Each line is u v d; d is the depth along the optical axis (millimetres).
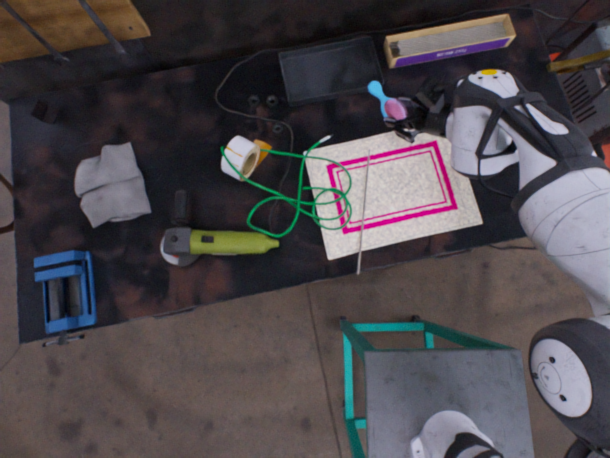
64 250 892
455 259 1685
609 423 282
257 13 925
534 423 1542
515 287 1659
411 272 1673
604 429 286
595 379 286
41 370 1586
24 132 956
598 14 1248
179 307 864
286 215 910
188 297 869
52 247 893
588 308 1640
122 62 996
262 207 914
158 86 983
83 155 943
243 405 1557
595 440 298
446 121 698
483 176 588
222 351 1602
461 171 602
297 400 1561
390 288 1658
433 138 948
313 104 972
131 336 1615
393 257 888
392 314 1634
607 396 280
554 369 315
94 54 946
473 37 987
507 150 561
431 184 922
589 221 349
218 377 1580
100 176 890
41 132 956
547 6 1146
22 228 903
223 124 960
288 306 1641
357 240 893
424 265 1679
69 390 1569
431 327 1341
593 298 372
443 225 901
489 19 983
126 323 1626
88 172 914
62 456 1517
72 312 839
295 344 1608
